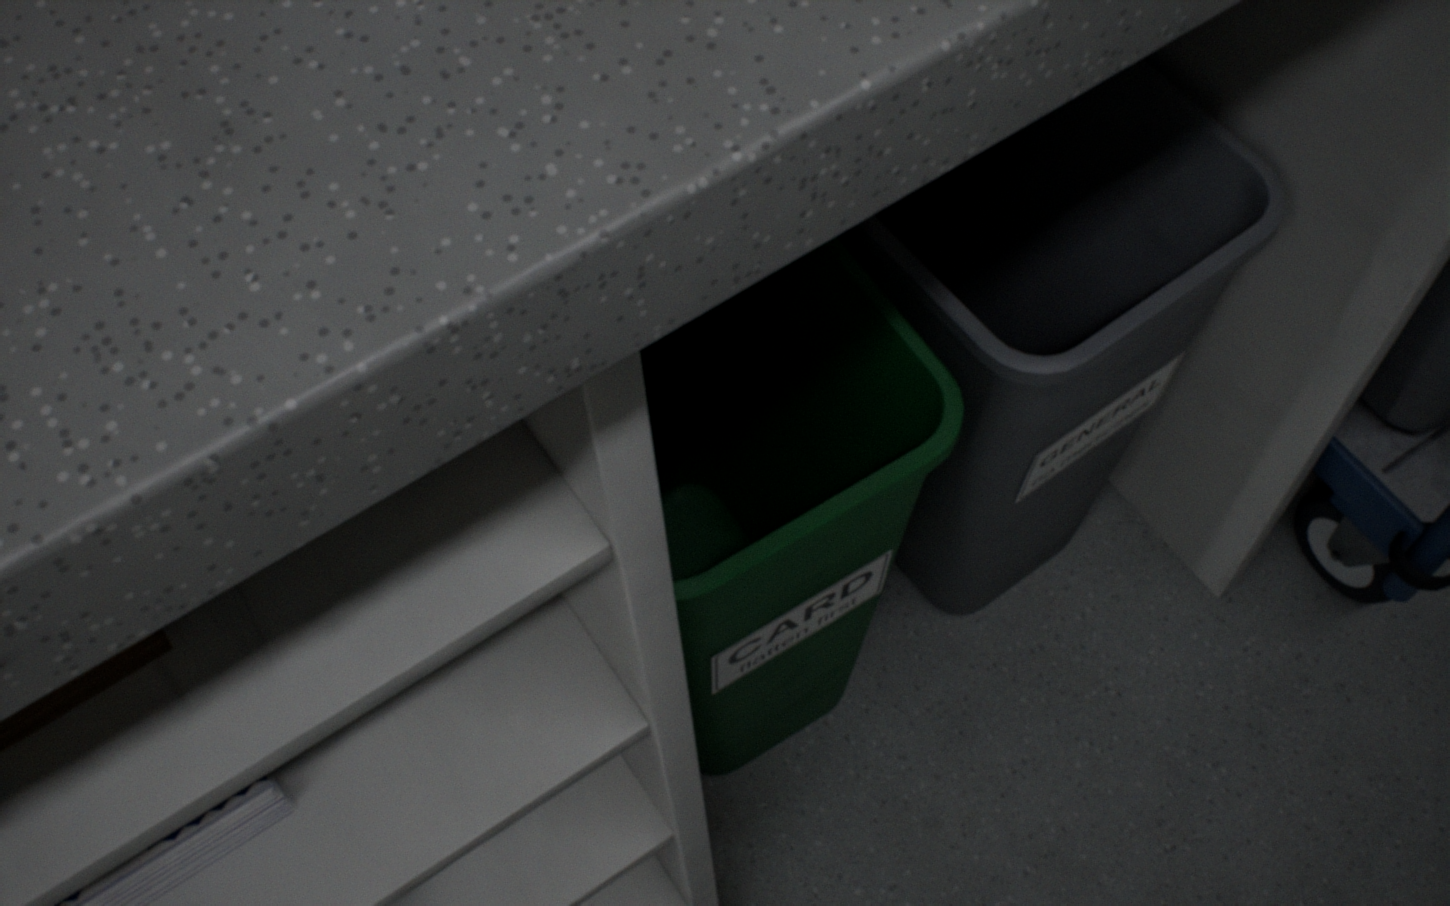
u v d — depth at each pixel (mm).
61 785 452
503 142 262
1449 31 720
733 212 268
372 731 639
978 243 1137
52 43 278
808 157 269
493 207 255
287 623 474
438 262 250
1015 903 1091
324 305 246
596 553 483
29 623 238
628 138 261
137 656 464
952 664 1181
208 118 267
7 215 258
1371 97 784
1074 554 1223
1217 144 870
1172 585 1207
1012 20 275
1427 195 786
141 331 245
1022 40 282
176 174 261
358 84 270
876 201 295
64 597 238
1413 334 991
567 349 270
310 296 247
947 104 284
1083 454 998
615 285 264
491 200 256
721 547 1235
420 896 778
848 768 1144
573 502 492
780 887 1102
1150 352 904
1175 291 817
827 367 916
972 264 1160
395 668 466
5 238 256
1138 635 1187
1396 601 1081
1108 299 1036
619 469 440
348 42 275
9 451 235
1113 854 1105
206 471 236
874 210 297
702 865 858
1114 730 1150
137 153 264
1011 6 274
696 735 1028
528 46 273
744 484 1171
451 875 782
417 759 633
